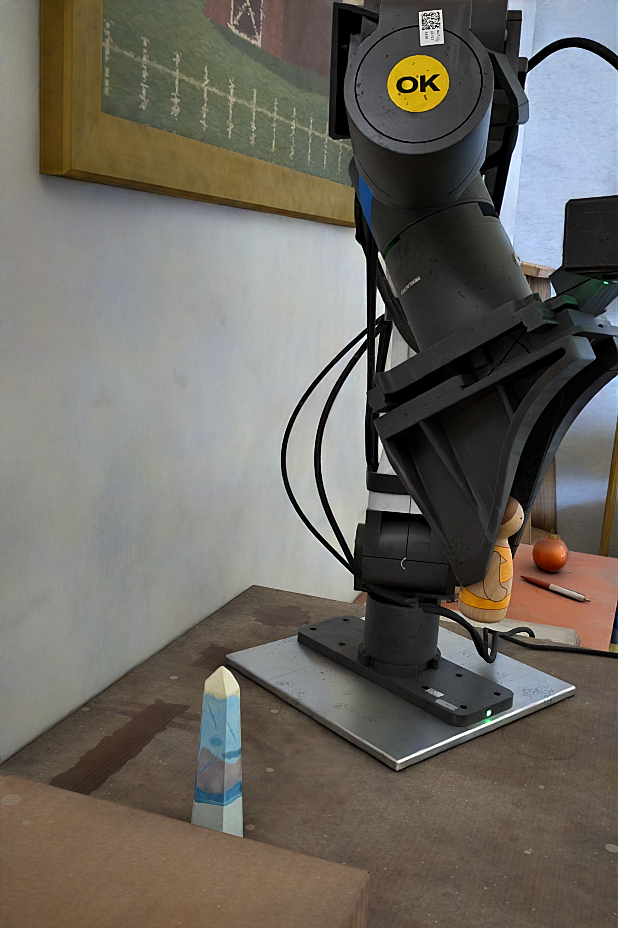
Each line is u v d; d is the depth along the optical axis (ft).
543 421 1.392
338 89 1.480
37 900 1.151
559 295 1.278
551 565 5.021
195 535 2.839
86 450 2.233
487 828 1.907
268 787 2.012
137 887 1.186
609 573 5.142
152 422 2.508
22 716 2.130
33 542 2.084
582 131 7.175
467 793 2.032
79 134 1.931
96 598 2.360
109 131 2.050
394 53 1.152
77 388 2.165
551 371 1.207
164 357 2.523
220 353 2.838
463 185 1.260
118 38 2.059
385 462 2.317
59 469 2.140
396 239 1.382
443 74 1.139
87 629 2.339
